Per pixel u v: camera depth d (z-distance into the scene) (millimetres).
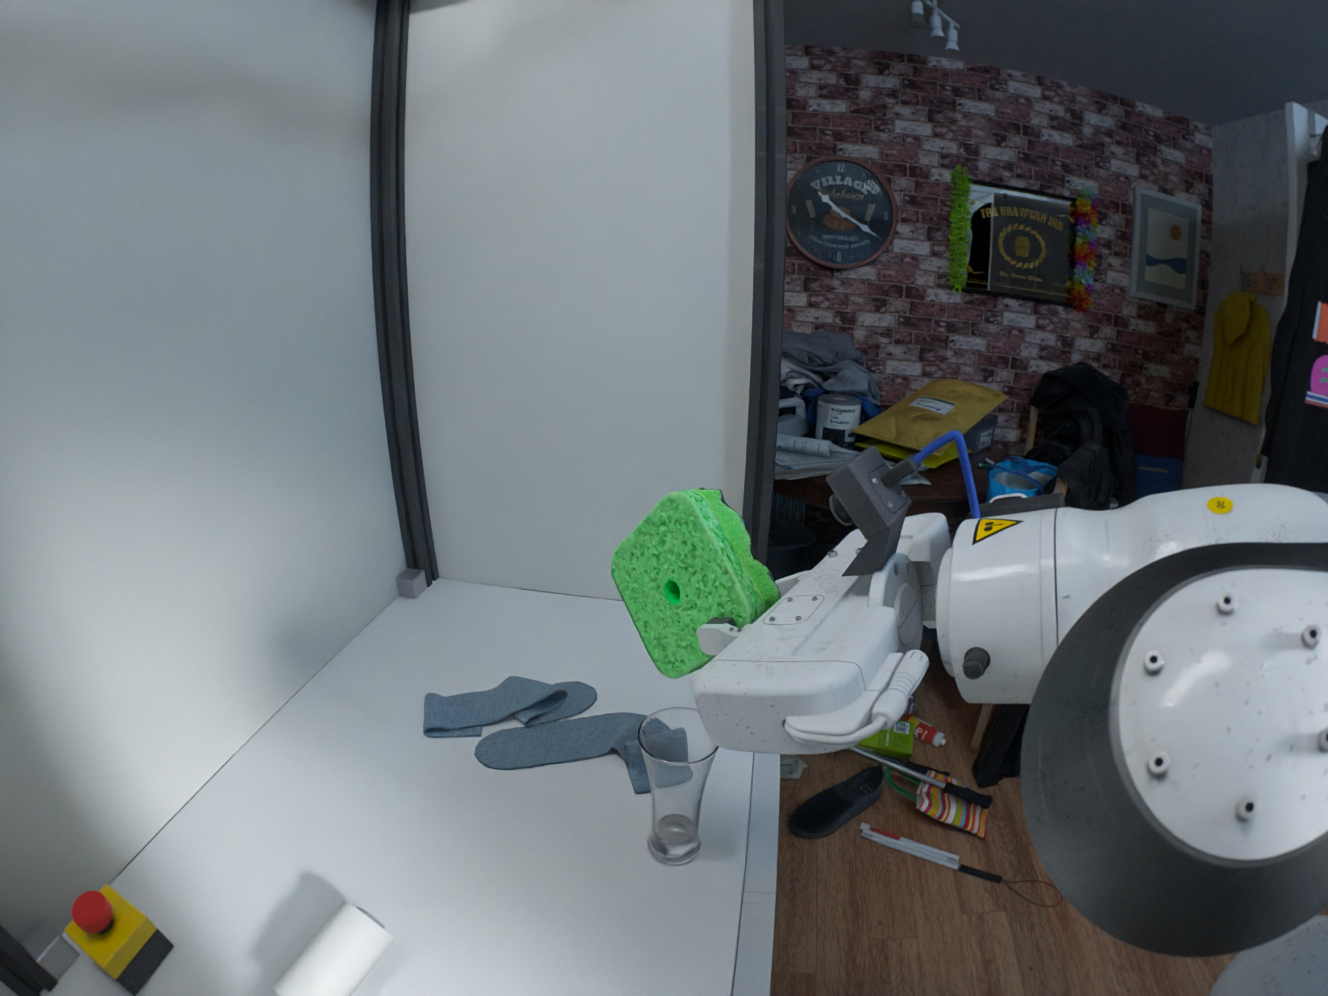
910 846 1201
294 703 654
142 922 280
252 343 578
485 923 404
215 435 537
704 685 236
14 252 268
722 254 735
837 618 262
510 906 424
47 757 305
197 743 495
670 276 758
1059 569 189
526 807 539
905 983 862
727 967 370
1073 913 915
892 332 2335
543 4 647
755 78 612
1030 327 2188
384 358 833
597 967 371
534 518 920
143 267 409
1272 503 137
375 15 648
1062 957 816
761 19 581
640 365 807
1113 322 2079
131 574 428
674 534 360
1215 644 79
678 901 436
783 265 689
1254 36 825
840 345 2091
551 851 487
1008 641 198
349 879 426
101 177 335
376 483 860
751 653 250
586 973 365
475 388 865
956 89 1909
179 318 467
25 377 302
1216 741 69
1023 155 1941
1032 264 2086
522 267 789
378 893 418
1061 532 198
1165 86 1443
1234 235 1634
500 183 752
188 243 459
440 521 958
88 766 349
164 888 356
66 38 242
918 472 1680
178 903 347
